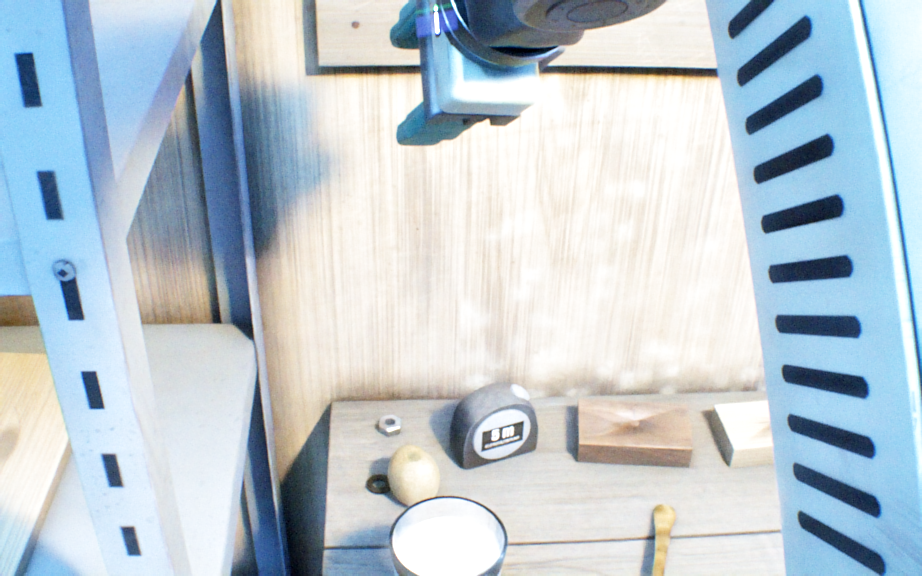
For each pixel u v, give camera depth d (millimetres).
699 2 787
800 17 122
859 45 107
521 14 458
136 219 892
